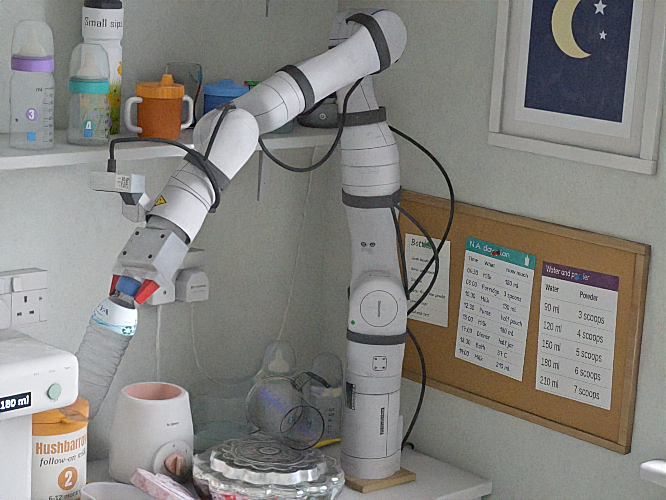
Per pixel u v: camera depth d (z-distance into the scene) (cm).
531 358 247.2
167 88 230.6
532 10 240.2
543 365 245.4
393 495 245.0
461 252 256.0
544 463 249.3
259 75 264.3
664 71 223.8
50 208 240.2
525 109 243.3
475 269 254.0
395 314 242.4
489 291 252.2
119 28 233.2
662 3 221.7
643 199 229.7
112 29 232.2
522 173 246.4
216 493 227.5
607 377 236.3
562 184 240.6
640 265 229.2
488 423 257.4
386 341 243.0
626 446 235.1
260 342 276.4
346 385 247.6
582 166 237.4
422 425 268.9
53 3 233.6
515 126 245.2
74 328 247.8
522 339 248.0
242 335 273.1
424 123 261.0
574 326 240.0
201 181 214.5
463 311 256.9
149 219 216.5
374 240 245.7
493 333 252.5
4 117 231.5
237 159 217.3
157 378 254.7
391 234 246.3
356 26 233.8
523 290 246.8
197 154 215.2
